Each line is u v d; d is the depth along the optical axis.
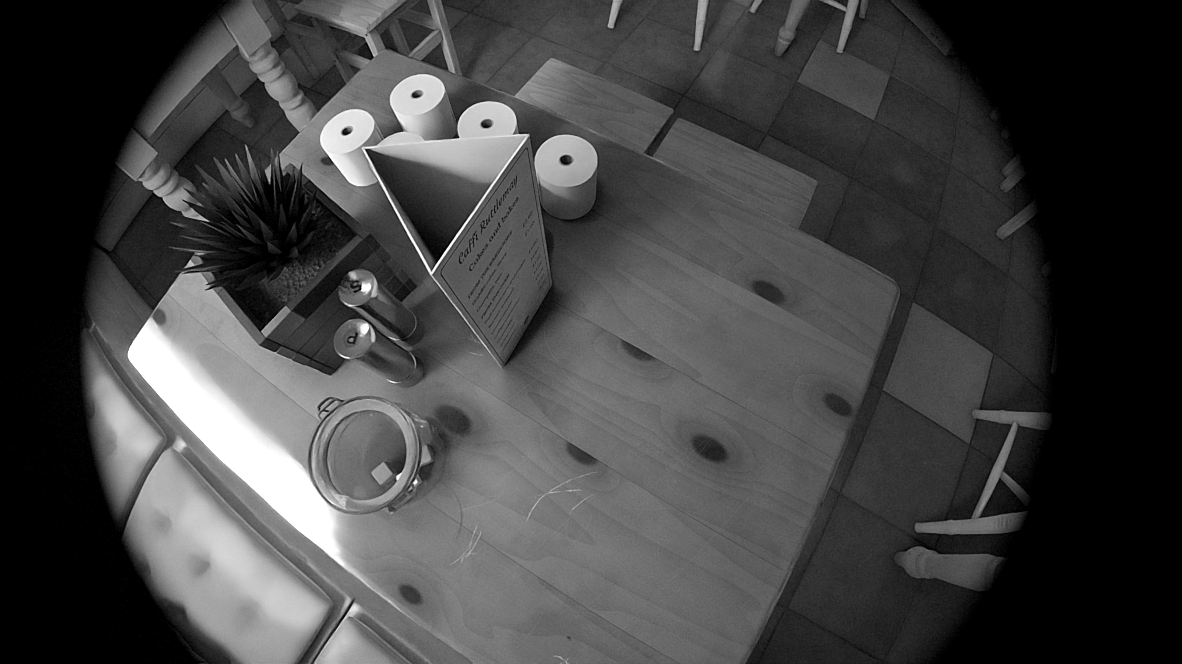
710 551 0.367
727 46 1.567
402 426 0.321
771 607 0.353
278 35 1.684
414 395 0.416
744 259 0.450
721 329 0.428
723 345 0.423
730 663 0.338
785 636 0.980
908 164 1.388
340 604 0.624
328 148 0.441
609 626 0.351
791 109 1.464
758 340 0.423
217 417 0.414
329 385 0.421
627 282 0.446
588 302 0.440
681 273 0.447
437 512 0.383
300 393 0.420
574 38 1.594
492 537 0.376
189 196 0.930
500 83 1.529
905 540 1.033
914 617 0.969
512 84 1.525
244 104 1.436
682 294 0.440
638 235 0.462
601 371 0.418
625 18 1.626
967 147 1.416
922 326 1.208
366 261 0.364
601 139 0.502
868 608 0.987
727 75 1.518
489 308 0.317
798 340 0.422
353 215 0.481
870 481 1.083
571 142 0.432
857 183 1.364
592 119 0.899
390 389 0.419
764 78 1.512
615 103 0.912
